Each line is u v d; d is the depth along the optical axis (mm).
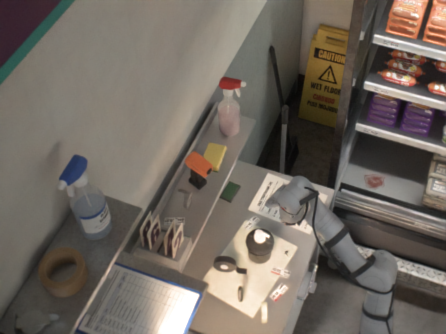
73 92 1527
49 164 1509
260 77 3210
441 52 2701
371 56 3168
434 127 3107
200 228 2211
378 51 3089
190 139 2442
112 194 1897
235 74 2779
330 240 1732
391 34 2783
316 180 3753
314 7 3697
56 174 1553
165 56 1998
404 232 3111
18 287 1520
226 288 2382
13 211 1415
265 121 3587
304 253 2479
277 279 2406
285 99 3952
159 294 1833
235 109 2391
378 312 1806
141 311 1798
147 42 1846
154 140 2098
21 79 1314
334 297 3264
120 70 1731
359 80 2918
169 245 2091
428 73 2988
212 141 2468
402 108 3190
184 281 1863
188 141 2426
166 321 1778
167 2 1902
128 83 1799
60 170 1566
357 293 3278
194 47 2218
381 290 1715
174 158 2328
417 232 3095
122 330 1761
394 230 3129
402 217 3068
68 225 1645
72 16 1433
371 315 1802
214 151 2398
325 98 3940
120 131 1834
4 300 1475
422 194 3229
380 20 2845
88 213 1521
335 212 3206
